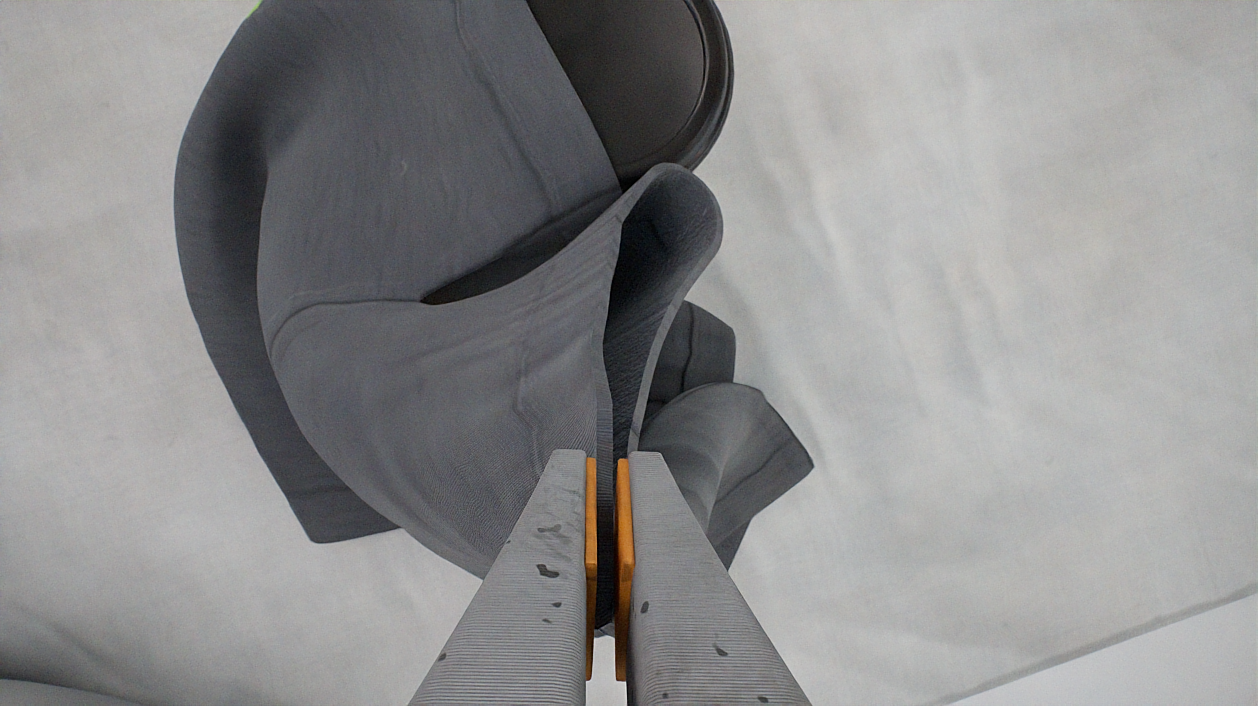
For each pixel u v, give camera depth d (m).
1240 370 0.382
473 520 0.169
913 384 0.373
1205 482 0.384
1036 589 0.383
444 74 0.256
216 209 0.322
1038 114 0.368
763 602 0.376
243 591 0.362
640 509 0.108
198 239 0.324
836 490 0.374
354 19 0.282
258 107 0.312
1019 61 0.366
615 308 0.264
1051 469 0.379
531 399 0.159
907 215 0.368
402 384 0.199
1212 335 0.380
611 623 0.119
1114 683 0.389
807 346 0.369
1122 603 0.386
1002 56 0.365
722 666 0.089
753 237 0.365
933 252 0.370
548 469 0.114
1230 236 0.377
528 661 0.088
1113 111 0.370
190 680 0.363
